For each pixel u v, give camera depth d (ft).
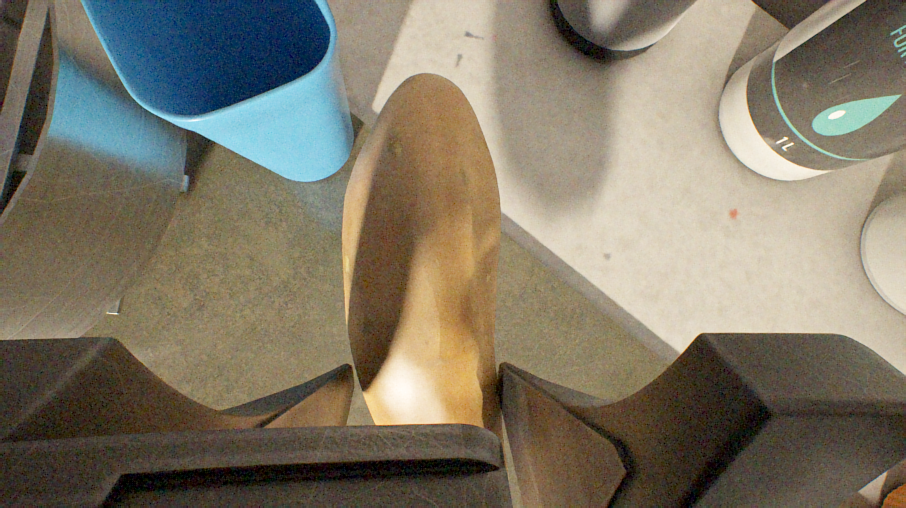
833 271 0.799
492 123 0.766
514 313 0.712
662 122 0.804
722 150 0.809
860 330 0.788
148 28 0.451
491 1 0.799
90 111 0.450
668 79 0.817
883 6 0.535
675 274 0.765
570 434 0.273
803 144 0.681
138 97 0.372
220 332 0.658
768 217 0.800
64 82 0.421
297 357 0.666
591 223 0.761
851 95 0.586
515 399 0.416
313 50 0.583
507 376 0.449
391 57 0.761
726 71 0.833
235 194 0.689
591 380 0.711
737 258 0.782
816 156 0.690
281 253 0.684
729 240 0.785
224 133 0.421
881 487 0.751
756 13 0.857
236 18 0.518
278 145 0.496
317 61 0.604
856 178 0.830
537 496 0.350
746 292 0.775
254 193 0.693
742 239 0.788
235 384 0.651
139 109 0.522
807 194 0.815
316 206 0.701
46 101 0.678
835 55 0.588
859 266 0.805
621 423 0.212
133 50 0.412
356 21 0.765
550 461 0.314
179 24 0.484
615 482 0.214
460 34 0.783
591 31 0.732
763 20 0.857
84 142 0.445
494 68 0.781
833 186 0.823
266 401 0.297
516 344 0.706
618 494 0.218
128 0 0.426
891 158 0.843
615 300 0.746
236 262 0.675
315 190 0.704
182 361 0.647
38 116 0.674
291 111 0.434
